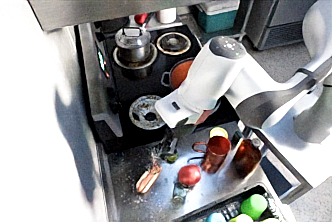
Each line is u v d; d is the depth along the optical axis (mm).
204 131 1065
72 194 459
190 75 476
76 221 443
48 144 393
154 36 1460
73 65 834
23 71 360
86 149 705
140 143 1042
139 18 1480
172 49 1376
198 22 2622
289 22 2352
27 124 329
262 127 484
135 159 988
